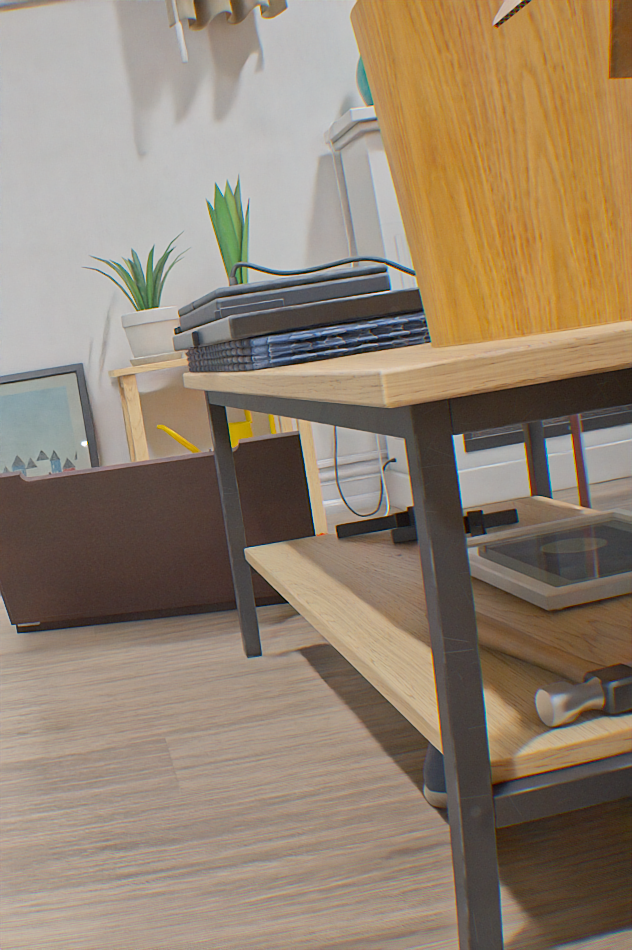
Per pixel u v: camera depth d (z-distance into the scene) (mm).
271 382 982
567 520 1322
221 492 1646
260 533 1882
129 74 2828
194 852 1019
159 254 2849
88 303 2855
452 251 832
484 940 687
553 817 937
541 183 775
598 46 758
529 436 1637
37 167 2841
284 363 1080
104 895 961
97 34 2824
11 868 1049
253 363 1107
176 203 2843
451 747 683
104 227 2847
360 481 2857
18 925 928
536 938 748
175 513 1887
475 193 803
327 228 2843
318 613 1182
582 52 757
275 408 1127
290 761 1208
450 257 835
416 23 805
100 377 2864
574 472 2578
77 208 2845
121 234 2847
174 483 1859
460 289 834
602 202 769
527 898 809
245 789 1151
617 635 902
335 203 2840
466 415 673
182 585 1957
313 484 2581
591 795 684
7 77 2830
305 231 2844
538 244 783
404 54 823
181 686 1569
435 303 868
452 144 807
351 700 1375
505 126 778
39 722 1510
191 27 2779
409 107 833
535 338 729
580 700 727
